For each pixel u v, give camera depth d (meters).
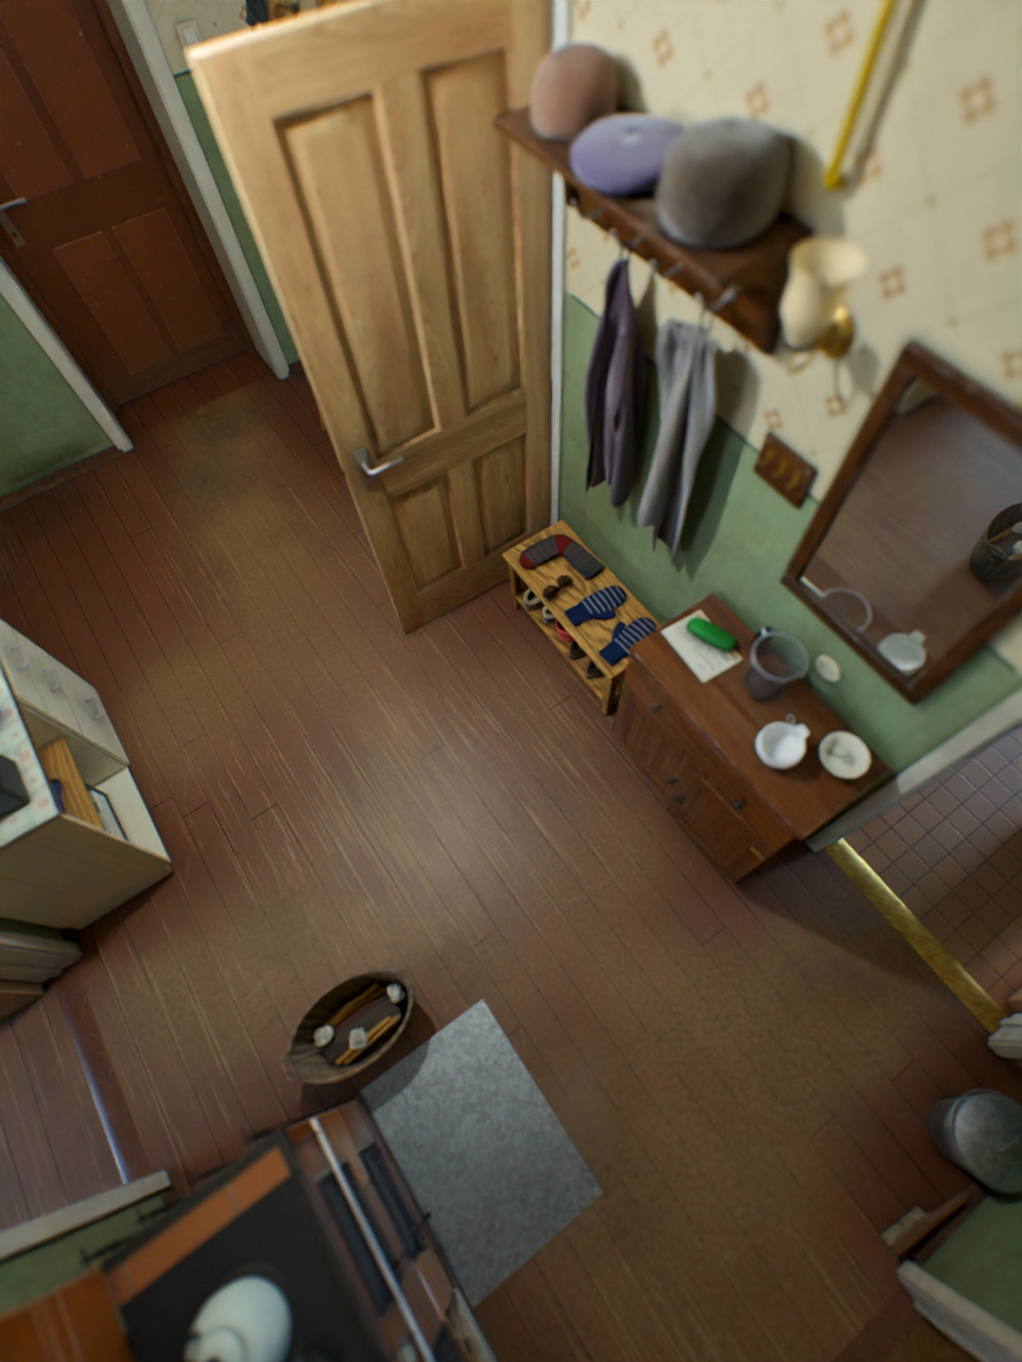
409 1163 2.182
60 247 3.083
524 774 2.760
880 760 1.912
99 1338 1.342
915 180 1.076
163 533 3.354
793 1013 2.352
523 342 2.147
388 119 1.464
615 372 1.801
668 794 2.509
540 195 1.795
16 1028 2.382
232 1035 2.358
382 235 1.648
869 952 2.433
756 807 1.932
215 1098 2.275
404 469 2.276
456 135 1.569
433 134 1.546
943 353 1.186
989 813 2.646
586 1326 1.997
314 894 2.566
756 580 1.995
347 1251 1.524
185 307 3.575
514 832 2.655
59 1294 1.323
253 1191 1.518
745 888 2.542
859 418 1.399
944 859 2.572
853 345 1.321
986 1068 2.266
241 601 3.163
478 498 2.627
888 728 1.857
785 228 1.265
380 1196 1.897
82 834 2.097
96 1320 1.362
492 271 1.893
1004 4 0.869
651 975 2.416
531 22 1.475
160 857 2.479
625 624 2.595
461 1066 2.301
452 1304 1.983
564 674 2.957
